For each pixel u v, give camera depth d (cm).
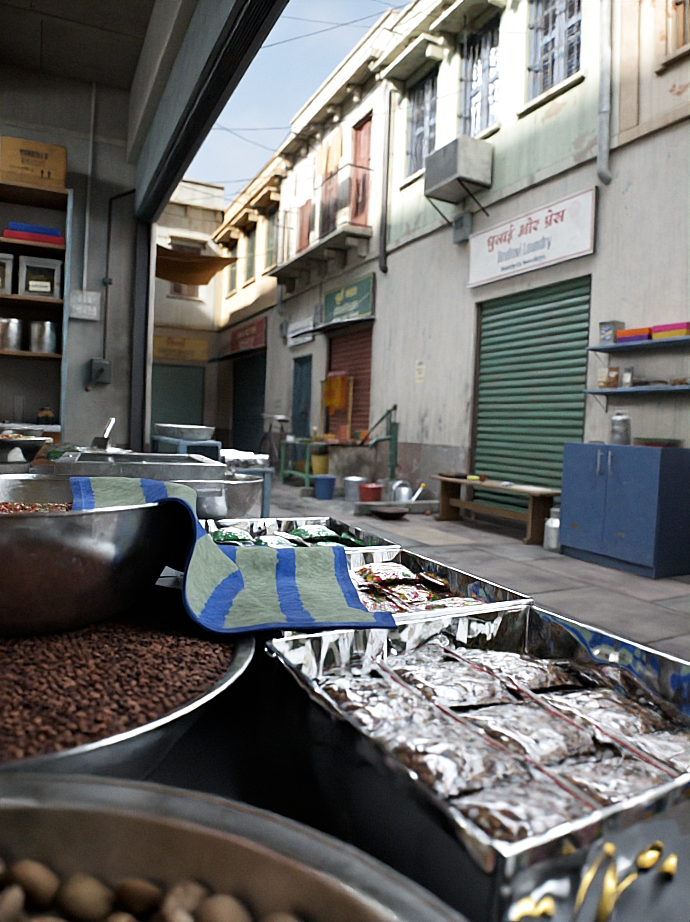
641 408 452.9
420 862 23.9
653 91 440.9
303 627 42.8
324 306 961.5
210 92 217.6
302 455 1068.4
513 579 381.6
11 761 25.8
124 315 368.3
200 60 208.4
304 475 866.1
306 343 1040.9
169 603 52.8
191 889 20.5
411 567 71.3
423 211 722.3
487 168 603.9
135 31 301.6
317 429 993.8
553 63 546.2
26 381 346.9
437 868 22.9
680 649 260.8
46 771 27.3
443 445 681.1
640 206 453.4
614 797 28.6
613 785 29.4
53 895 20.5
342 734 30.3
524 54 566.1
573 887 21.8
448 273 676.2
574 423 519.2
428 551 460.4
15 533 35.7
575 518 450.0
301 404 1081.3
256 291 1293.4
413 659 46.0
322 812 31.7
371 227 835.6
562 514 461.5
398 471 766.5
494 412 615.1
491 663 45.4
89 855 22.1
